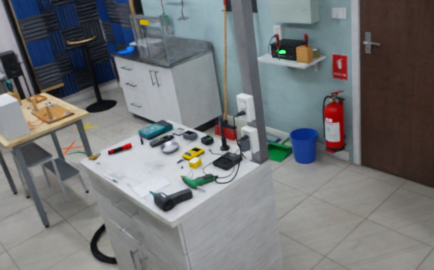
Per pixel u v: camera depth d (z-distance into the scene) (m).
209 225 1.865
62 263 2.917
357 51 3.054
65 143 4.706
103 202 2.363
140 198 1.898
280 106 3.880
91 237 3.128
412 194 3.023
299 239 2.779
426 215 2.807
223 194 1.878
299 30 3.379
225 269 2.008
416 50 2.746
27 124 3.228
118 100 5.723
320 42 3.274
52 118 3.190
